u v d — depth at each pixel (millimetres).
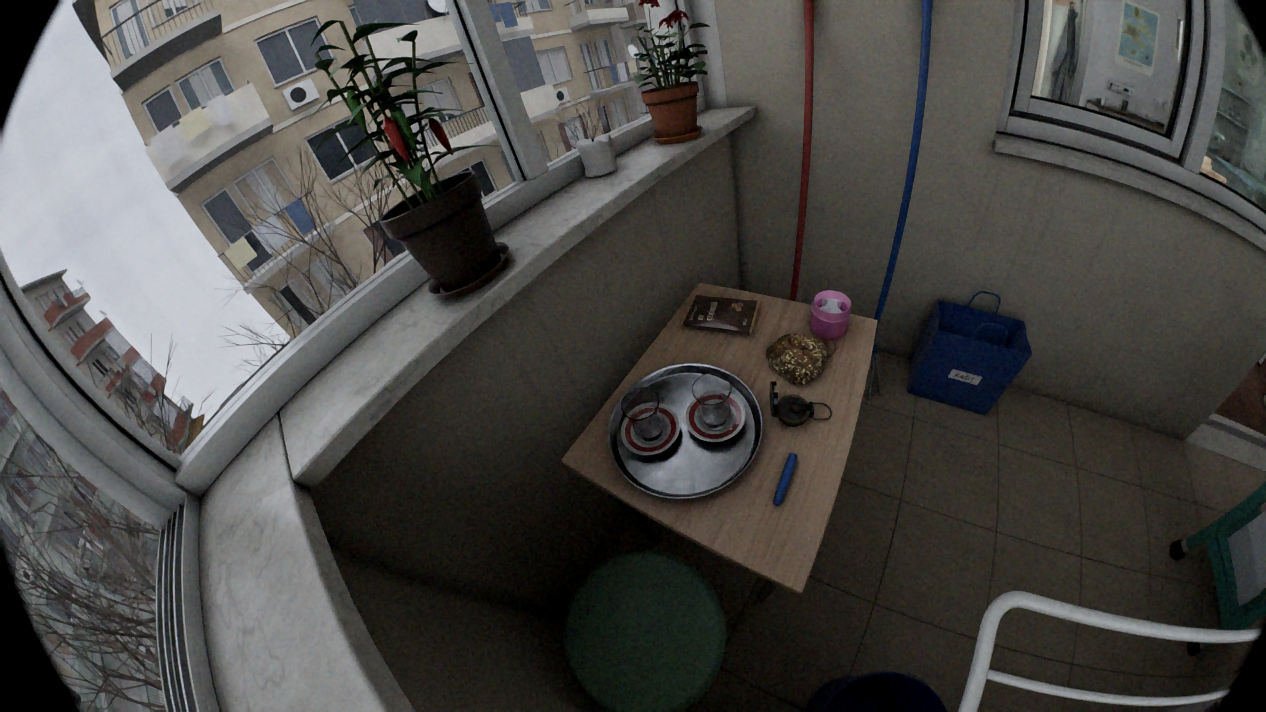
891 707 520
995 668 490
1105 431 754
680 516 481
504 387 587
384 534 434
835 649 677
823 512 435
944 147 732
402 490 453
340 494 371
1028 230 707
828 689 536
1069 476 730
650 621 508
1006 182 678
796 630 738
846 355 618
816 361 589
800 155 996
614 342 830
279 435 306
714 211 1108
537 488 721
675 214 912
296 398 353
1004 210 724
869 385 1160
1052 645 451
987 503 796
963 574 692
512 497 661
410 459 458
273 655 130
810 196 1073
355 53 220
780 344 637
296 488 249
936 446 980
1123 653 305
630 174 632
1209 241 297
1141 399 651
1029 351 778
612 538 1040
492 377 560
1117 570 469
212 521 223
